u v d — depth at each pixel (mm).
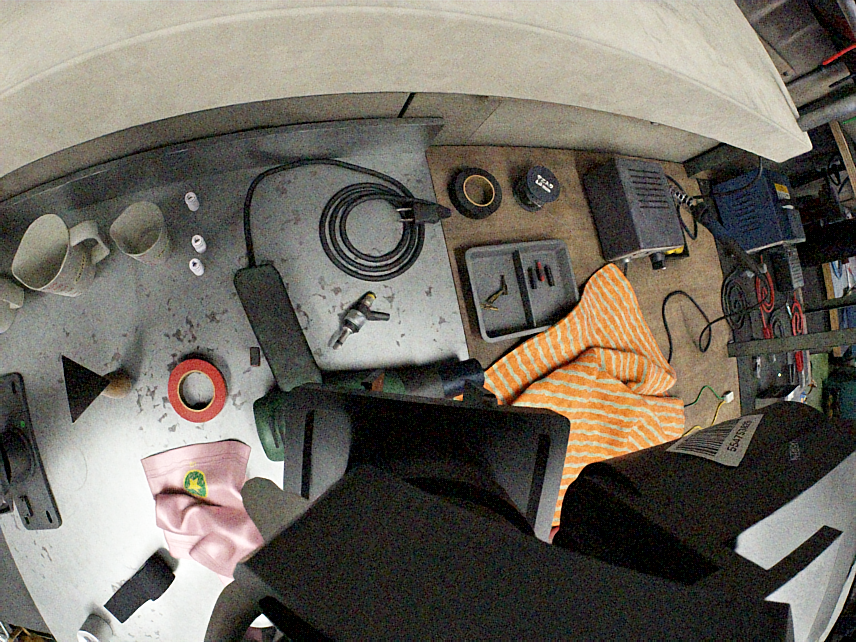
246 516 368
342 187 471
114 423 361
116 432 361
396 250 478
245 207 427
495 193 513
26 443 299
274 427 358
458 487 94
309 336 444
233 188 431
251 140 378
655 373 552
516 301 524
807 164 701
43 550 293
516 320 522
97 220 372
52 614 271
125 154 331
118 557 336
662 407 559
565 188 575
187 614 353
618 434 516
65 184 303
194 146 354
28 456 295
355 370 456
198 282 410
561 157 581
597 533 70
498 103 431
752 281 739
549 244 528
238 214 430
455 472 100
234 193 431
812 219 933
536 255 542
